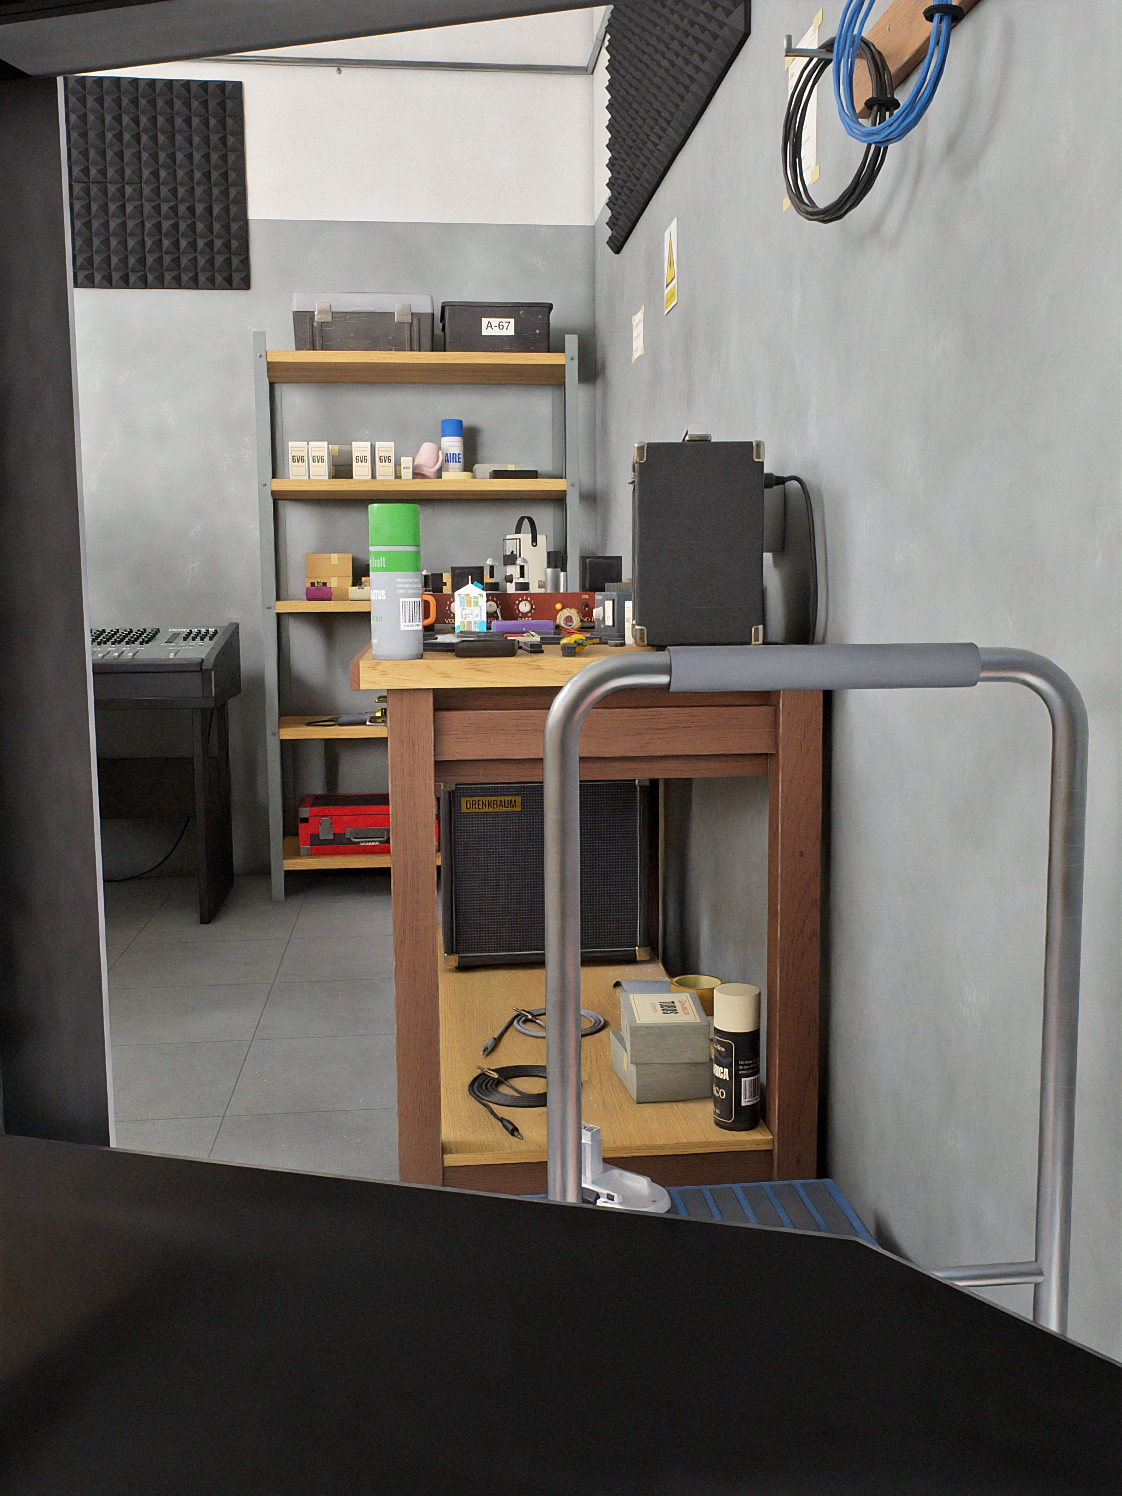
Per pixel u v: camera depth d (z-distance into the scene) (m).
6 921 0.305
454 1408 0.249
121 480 4.144
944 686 0.967
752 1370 0.233
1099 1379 0.217
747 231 2.289
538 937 2.784
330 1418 0.257
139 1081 2.499
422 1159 1.858
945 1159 1.496
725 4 2.288
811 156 1.914
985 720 1.365
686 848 2.934
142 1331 0.267
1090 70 1.128
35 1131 0.309
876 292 1.659
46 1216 0.270
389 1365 0.252
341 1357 0.255
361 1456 0.256
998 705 1.334
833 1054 1.901
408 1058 1.839
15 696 0.297
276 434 4.175
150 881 4.227
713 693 1.888
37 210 0.282
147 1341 0.267
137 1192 0.263
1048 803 1.231
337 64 4.052
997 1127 1.357
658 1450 0.239
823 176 1.862
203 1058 2.620
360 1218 0.250
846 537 1.795
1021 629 1.279
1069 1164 1.013
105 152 4.020
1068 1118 1.008
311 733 3.901
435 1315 0.248
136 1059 2.617
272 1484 0.262
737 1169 1.927
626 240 3.567
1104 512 1.120
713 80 2.452
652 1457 0.240
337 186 4.112
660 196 3.078
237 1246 0.258
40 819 0.299
